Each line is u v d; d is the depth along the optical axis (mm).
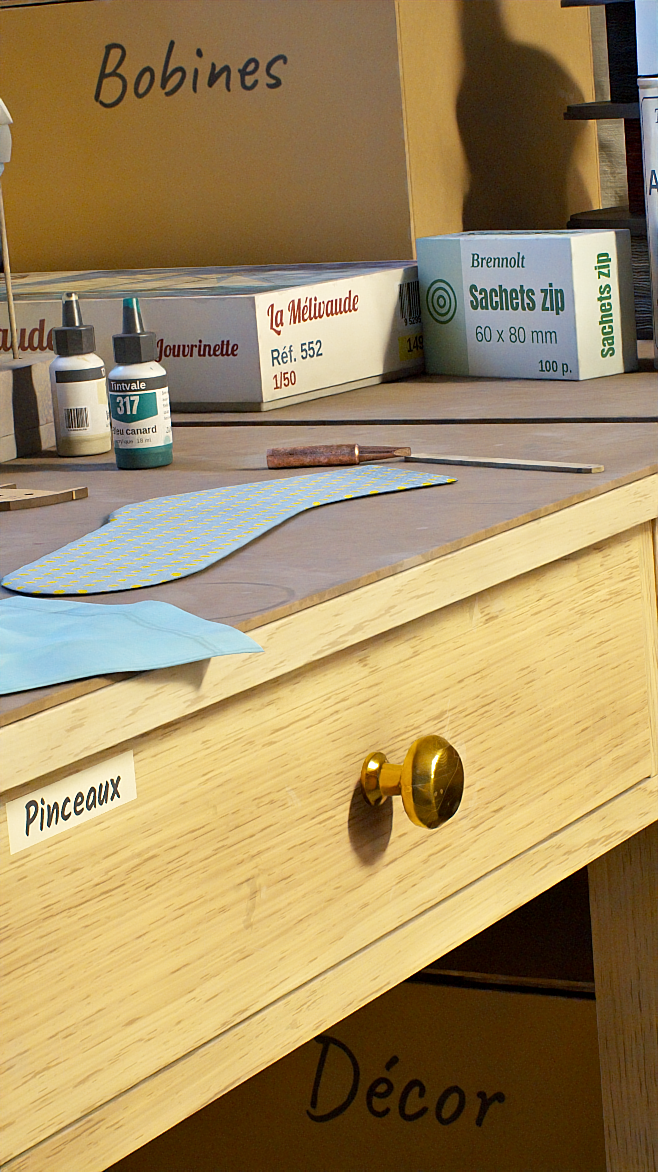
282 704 1054
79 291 1673
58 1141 944
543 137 1932
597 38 2039
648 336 1767
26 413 1451
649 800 1336
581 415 1438
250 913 1038
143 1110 986
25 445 1450
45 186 1862
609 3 1789
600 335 1588
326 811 1083
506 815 1208
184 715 999
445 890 1164
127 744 970
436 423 1471
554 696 1245
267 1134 1748
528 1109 1658
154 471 1357
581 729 1268
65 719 887
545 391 1548
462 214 1821
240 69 1788
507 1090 1663
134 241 1841
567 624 1254
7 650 930
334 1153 1727
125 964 972
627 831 1316
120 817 967
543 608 1234
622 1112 1396
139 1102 984
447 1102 1683
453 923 1175
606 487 1216
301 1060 1726
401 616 1065
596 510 1205
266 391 1551
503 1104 1666
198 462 1376
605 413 1438
